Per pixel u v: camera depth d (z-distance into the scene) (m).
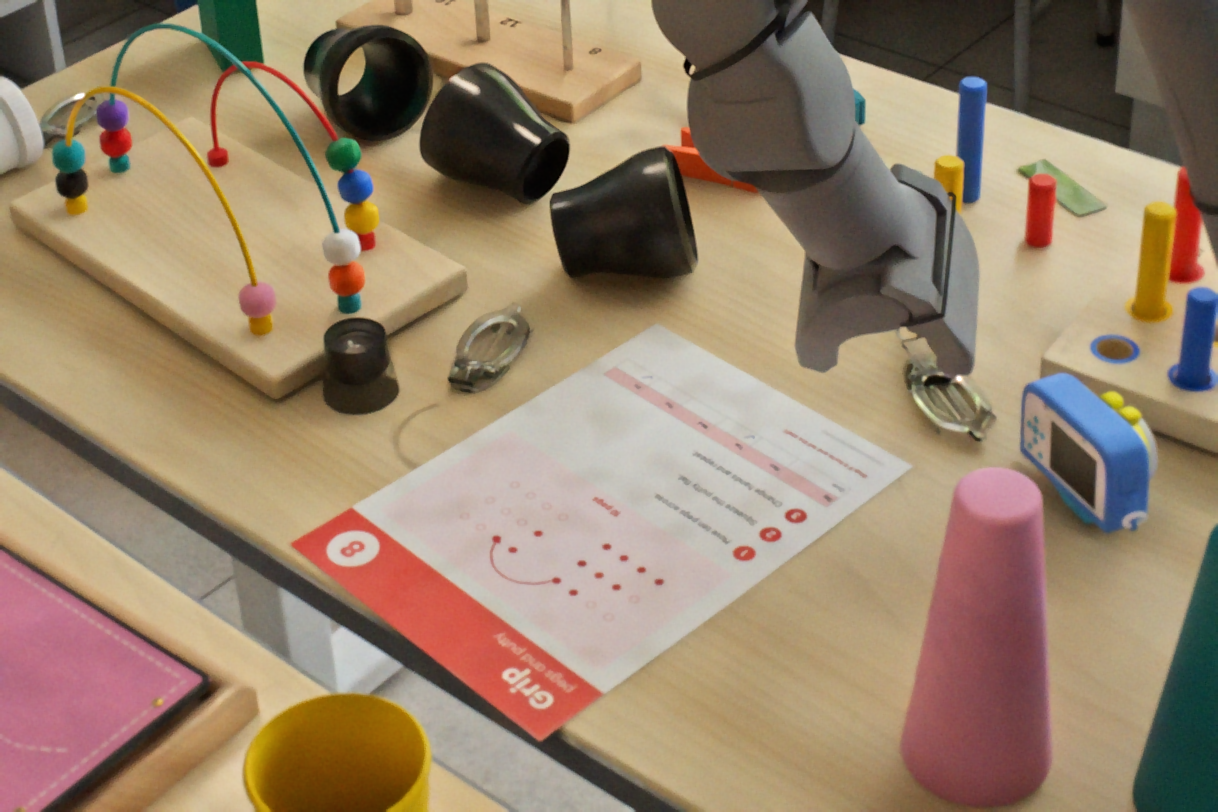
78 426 1.291
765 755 1.022
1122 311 1.300
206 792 0.940
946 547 0.951
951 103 1.603
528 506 1.202
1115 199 1.467
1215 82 0.924
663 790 1.006
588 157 1.557
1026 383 1.283
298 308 1.358
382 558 1.167
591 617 1.117
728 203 1.489
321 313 1.352
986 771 0.975
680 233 1.357
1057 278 1.383
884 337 1.335
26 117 1.542
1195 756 0.929
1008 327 1.337
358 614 1.133
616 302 1.385
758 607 1.118
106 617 1.005
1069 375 1.187
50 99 1.678
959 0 3.379
